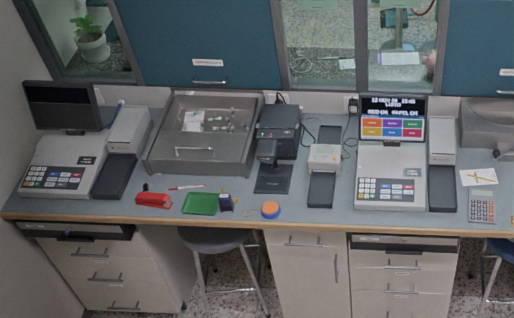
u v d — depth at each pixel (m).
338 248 2.315
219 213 2.163
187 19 2.200
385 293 2.555
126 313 2.851
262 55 2.310
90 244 2.362
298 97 2.483
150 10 2.177
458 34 2.202
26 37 2.281
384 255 2.338
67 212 2.159
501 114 2.532
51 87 2.179
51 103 2.213
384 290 2.464
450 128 2.348
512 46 2.232
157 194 2.155
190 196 2.210
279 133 2.267
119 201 2.197
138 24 2.225
